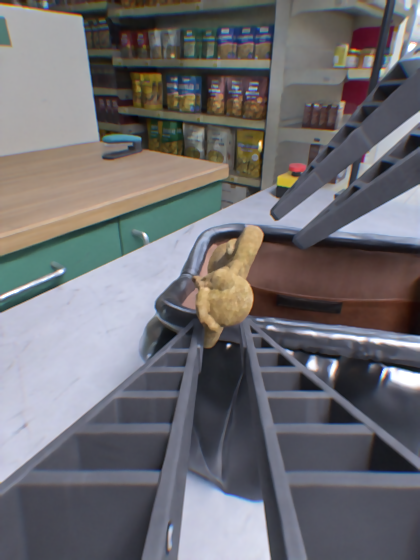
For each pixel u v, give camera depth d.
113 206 0.696
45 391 0.365
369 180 0.174
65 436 0.082
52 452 0.078
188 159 1.015
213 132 2.553
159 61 2.514
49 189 0.747
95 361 0.403
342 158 0.218
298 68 2.171
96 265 0.733
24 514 0.071
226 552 0.247
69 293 0.523
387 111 0.209
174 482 0.069
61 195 0.714
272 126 2.198
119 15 2.560
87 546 0.072
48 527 0.071
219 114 2.517
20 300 0.623
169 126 2.761
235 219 0.791
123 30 3.151
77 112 1.145
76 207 0.655
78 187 0.763
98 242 0.719
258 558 0.244
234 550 0.248
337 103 2.061
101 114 3.133
